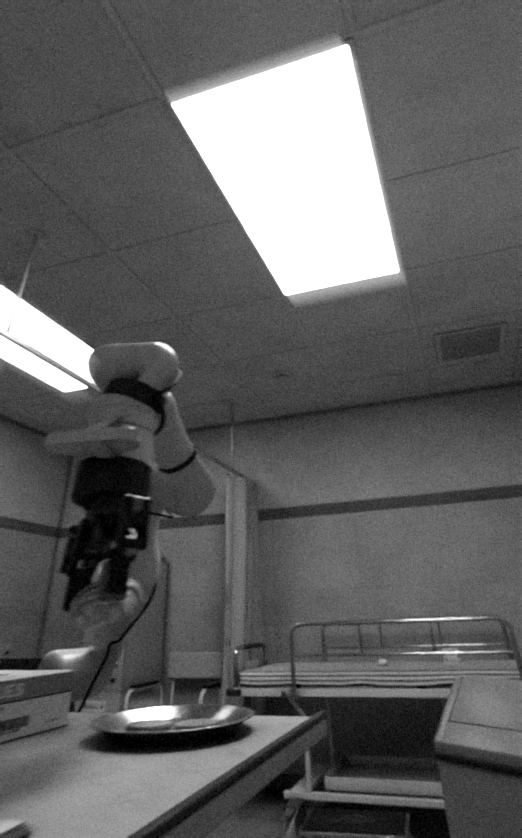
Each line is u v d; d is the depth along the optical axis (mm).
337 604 3392
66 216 2087
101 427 495
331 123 1725
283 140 1781
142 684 3159
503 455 3538
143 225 2151
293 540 3694
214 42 1477
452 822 1522
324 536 3640
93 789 326
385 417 3949
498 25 1461
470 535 3348
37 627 3916
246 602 3281
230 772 332
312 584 3504
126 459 518
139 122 1705
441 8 1412
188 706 548
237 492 3622
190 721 488
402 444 3802
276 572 3619
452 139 1806
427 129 1765
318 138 1778
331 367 3436
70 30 1435
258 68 1547
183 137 1761
